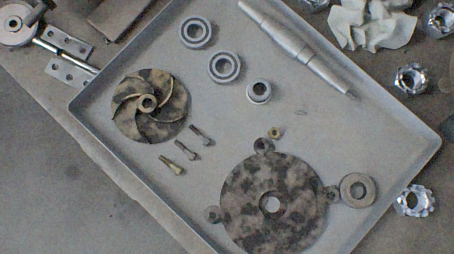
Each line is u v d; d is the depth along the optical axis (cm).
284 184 54.2
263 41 58.4
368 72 58.1
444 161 56.3
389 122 56.7
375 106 57.1
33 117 144.2
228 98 57.2
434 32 57.3
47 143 142.9
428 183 55.8
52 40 58.2
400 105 54.7
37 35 58.7
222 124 56.6
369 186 54.0
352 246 51.9
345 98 57.2
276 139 56.3
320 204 54.1
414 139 56.4
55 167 141.7
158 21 57.2
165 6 56.3
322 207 54.0
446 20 58.6
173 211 52.2
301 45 55.1
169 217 55.0
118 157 53.4
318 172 55.7
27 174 141.3
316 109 57.0
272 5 58.6
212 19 58.9
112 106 56.1
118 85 56.6
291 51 55.5
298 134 56.5
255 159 54.9
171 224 54.9
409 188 52.7
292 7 59.5
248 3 56.6
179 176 55.6
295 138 56.4
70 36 58.3
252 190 54.0
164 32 58.6
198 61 57.9
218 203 55.0
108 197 140.2
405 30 55.6
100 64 58.1
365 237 54.7
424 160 53.8
